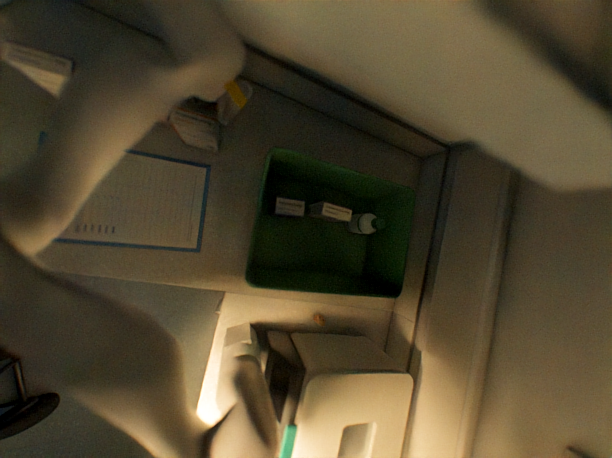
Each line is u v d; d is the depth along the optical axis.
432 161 0.740
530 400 0.404
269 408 0.344
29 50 0.345
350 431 0.602
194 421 0.293
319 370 0.463
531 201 0.469
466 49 0.089
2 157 0.419
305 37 0.099
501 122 0.125
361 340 0.663
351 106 0.590
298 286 0.470
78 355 0.207
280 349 0.508
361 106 0.579
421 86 0.112
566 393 0.366
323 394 0.439
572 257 0.395
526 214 0.473
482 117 0.124
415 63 0.100
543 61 0.088
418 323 0.662
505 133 0.133
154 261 0.509
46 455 1.118
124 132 0.229
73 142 0.219
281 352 0.496
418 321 0.664
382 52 0.098
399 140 0.704
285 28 0.097
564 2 0.162
